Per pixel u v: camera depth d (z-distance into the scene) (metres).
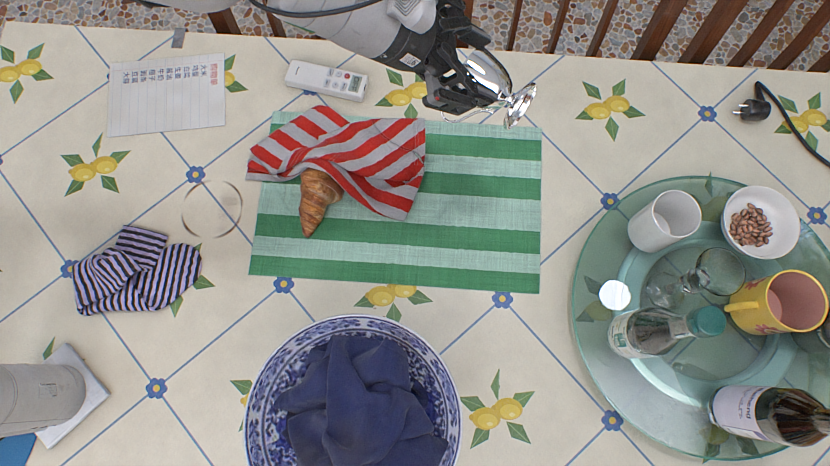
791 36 1.826
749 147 0.912
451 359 0.824
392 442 0.665
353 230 0.871
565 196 0.888
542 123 0.920
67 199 0.882
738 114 0.927
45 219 0.874
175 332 0.831
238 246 0.865
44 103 0.924
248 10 1.838
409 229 0.871
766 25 0.946
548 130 0.917
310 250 0.863
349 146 0.892
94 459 0.786
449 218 0.877
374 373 0.691
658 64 0.949
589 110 0.927
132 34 0.958
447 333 0.833
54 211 0.877
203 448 0.791
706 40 0.957
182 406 0.805
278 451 0.727
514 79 0.940
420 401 0.754
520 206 0.883
